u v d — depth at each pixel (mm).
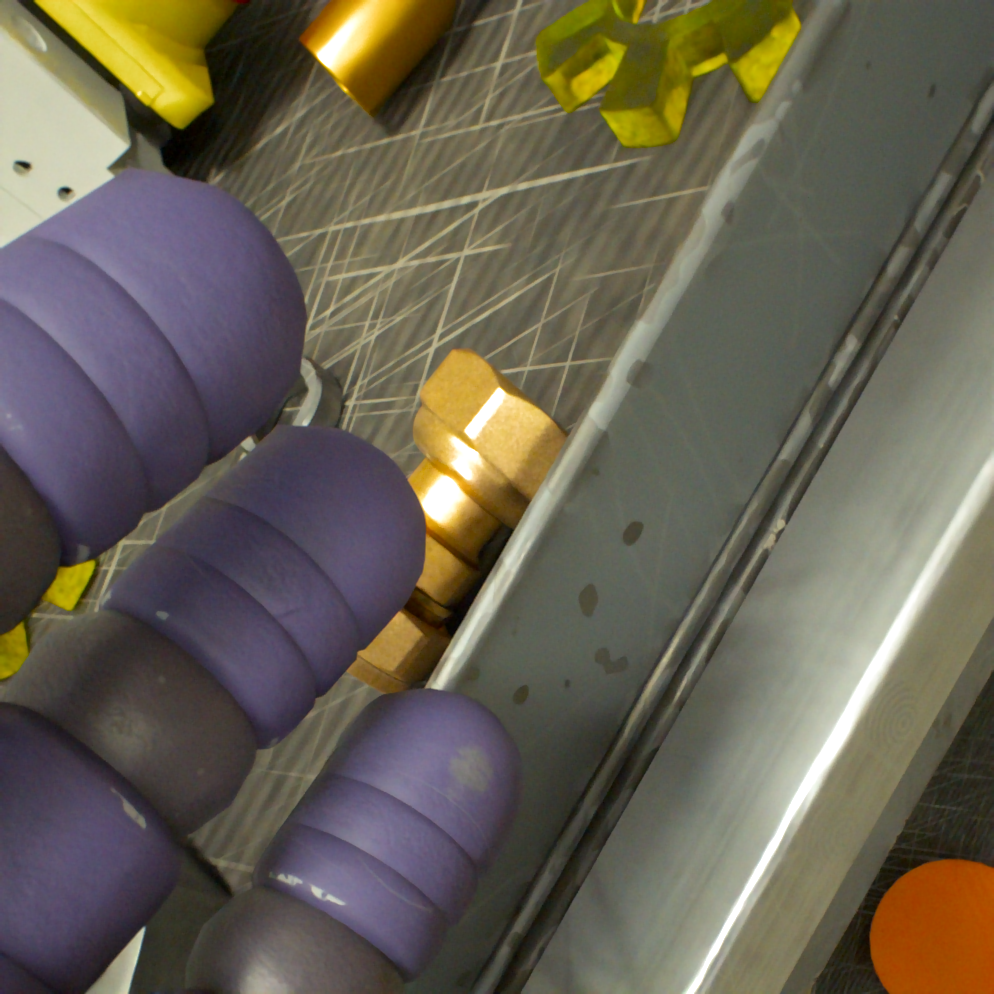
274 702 79
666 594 163
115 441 62
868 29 148
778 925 167
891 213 165
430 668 186
